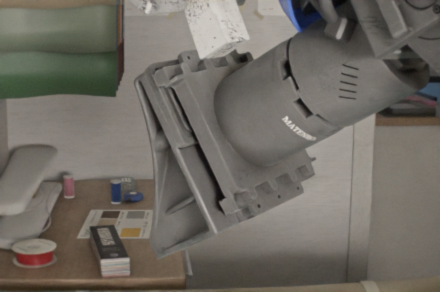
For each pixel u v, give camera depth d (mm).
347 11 343
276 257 2092
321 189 2067
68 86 1319
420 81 351
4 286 1232
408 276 3549
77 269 1291
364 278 2121
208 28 406
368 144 2044
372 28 308
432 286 1156
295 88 362
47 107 1944
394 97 348
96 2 1282
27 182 1459
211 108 396
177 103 405
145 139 1989
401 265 3533
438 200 3489
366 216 2084
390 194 3455
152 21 1931
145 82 405
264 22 1962
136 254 1378
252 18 1957
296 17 381
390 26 295
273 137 381
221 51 418
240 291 1147
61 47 1298
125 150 1989
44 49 1296
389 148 3411
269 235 2077
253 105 378
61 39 1295
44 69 1308
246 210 406
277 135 379
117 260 1257
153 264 1326
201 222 425
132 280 1254
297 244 2091
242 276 2092
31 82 1308
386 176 3436
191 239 418
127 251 1394
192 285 2082
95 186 1892
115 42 1301
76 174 1987
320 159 2051
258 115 378
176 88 396
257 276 2097
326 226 2090
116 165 1994
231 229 2062
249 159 398
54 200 1697
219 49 411
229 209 391
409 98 4028
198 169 405
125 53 1939
